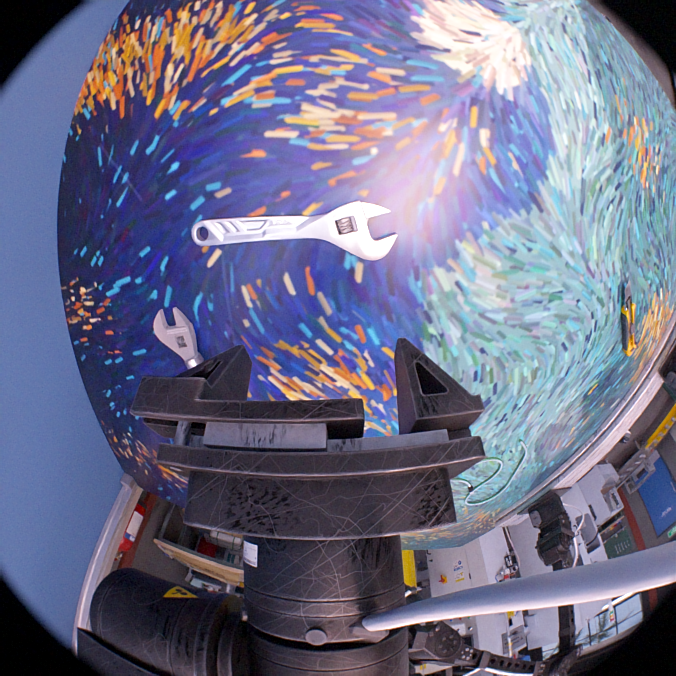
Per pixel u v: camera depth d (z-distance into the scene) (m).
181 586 0.055
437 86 0.168
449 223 0.239
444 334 0.302
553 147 0.181
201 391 0.084
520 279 0.263
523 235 0.238
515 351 0.312
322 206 0.236
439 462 0.066
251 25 0.129
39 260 0.205
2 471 0.110
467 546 1.452
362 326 0.299
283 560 0.055
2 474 0.107
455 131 0.192
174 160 0.205
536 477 0.508
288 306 0.289
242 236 0.242
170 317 0.299
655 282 0.237
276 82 0.171
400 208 0.235
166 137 0.190
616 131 0.140
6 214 0.107
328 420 0.077
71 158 0.175
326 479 0.068
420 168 0.214
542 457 0.457
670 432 2.233
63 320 0.297
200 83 0.163
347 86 0.175
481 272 0.262
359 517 0.061
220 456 0.068
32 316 0.215
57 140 0.139
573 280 0.257
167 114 0.176
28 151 0.096
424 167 0.213
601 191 0.193
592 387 0.351
